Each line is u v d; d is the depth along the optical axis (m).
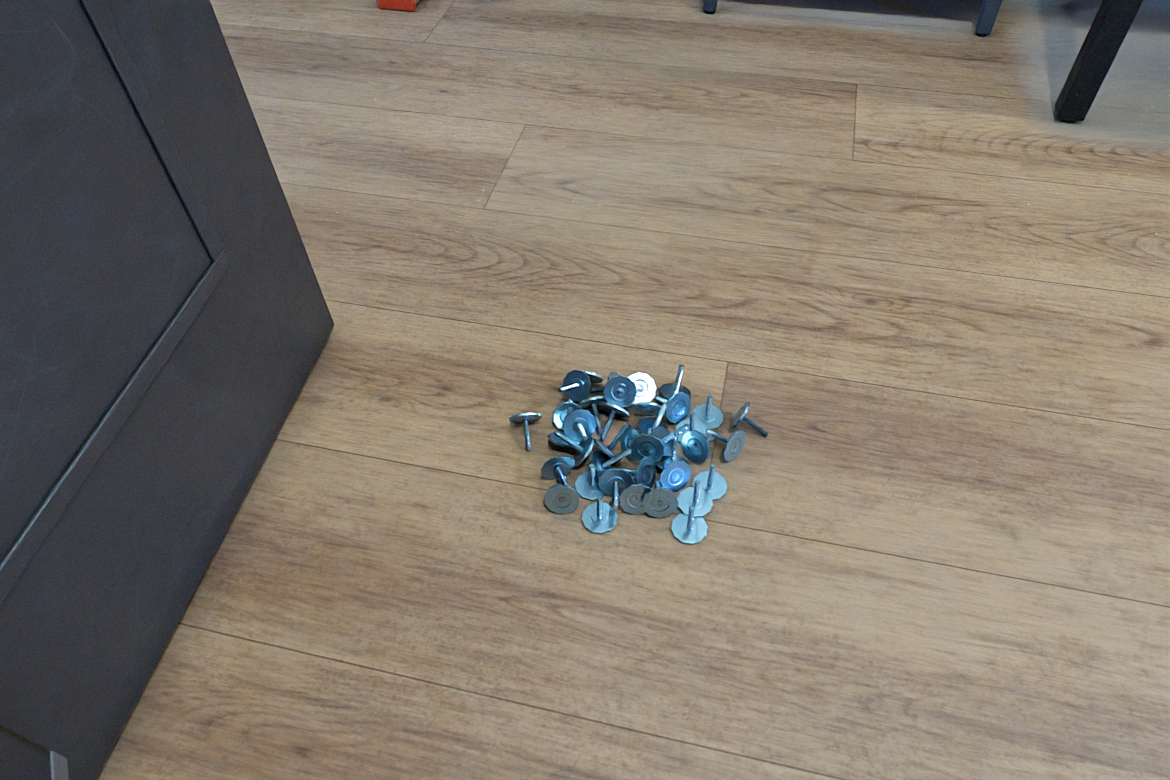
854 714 0.717
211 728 0.725
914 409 0.931
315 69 1.456
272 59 1.484
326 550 0.836
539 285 1.080
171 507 0.749
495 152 1.277
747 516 0.848
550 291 1.072
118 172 0.632
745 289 1.064
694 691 0.734
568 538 0.837
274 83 1.430
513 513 0.858
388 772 0.697
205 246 0.748
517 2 1.600
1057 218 1.138
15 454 0.569
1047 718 0.710
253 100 1.396
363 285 1.090
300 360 0.955
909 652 0.751
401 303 1.066
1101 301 1.032
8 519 0.570
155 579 0.739
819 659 0.749
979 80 1.372
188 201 0.713
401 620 0.785
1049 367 0.965
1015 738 0.701
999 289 1.051
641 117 1.329
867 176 1.211
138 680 0.732
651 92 1.376
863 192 1.187
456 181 1.232
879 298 1.047
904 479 0.871
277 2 1.629
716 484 0.870
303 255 0.932
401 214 1.185
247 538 0.847
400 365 0.996
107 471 0.661
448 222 1.170
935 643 0.756
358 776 0.696
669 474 0.854
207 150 0.737
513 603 0.793
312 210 1.197
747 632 0.768
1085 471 0.871
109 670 0.692
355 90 1.407
